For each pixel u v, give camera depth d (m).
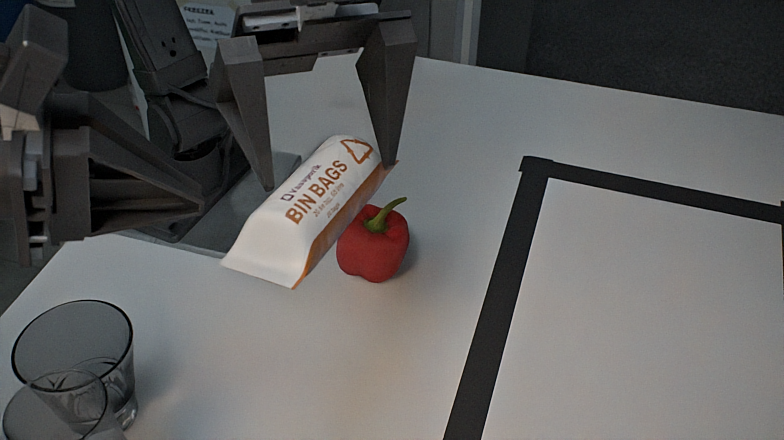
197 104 0.856
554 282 0.869
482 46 1.476
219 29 1.763
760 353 0.800
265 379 0.777
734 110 1.102
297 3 0.499
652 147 1.043
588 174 1.002
